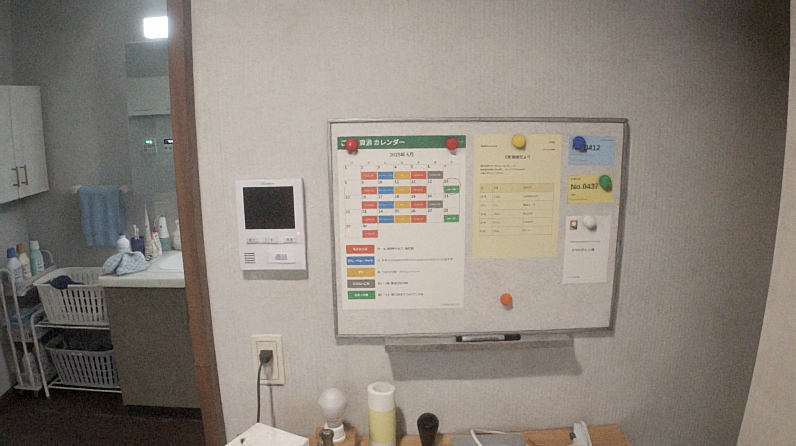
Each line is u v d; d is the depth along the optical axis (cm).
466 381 123.8
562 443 119.2
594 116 111.9
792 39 68.3
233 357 122.2
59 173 298.2
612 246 116.4
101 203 294.2
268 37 108.3
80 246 307.1
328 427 114.3
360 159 112.2
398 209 114.3
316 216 115.8
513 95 111.0
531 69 109.9
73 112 291.3
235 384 123.6
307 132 112.3
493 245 116.0
